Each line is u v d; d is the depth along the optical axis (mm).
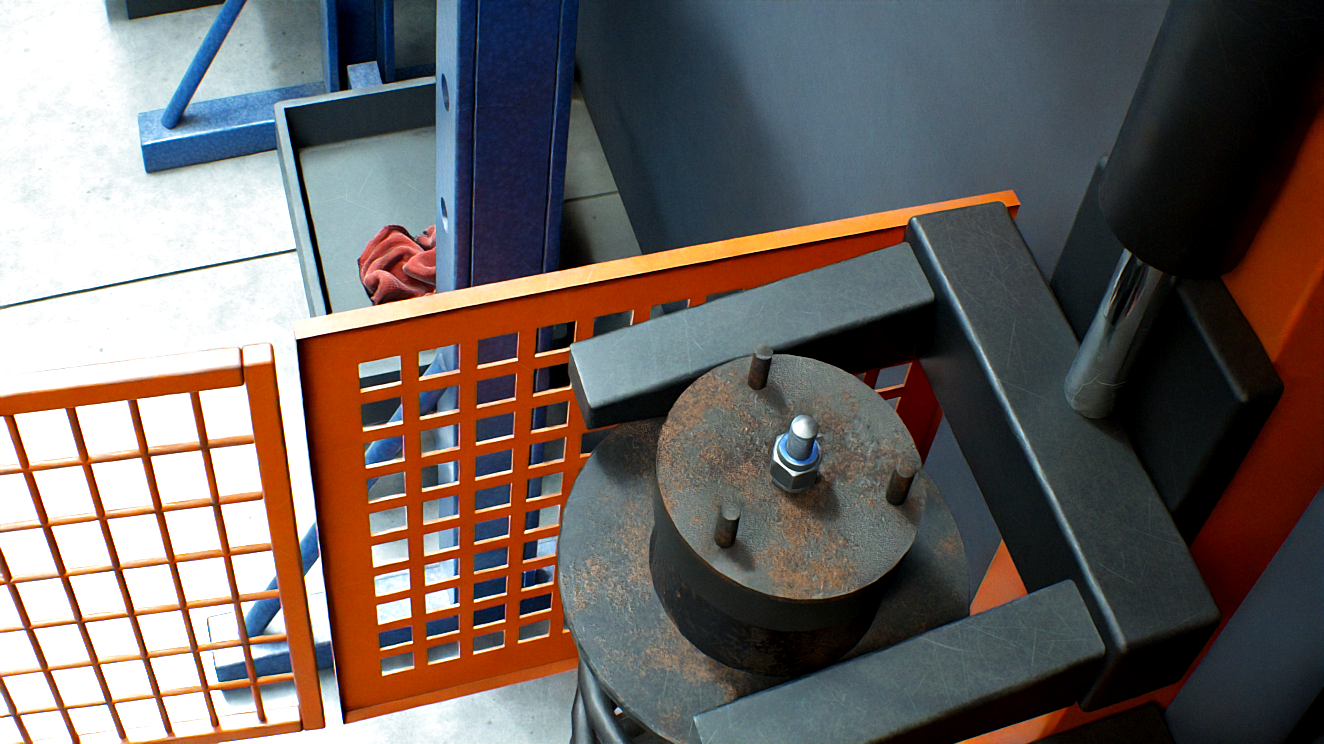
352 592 888
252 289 1898
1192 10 478
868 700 570
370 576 882
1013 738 830
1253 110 481
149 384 691
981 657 577
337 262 1766
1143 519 602
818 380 627
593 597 627
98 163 1989
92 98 2057
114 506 1696
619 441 673
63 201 1944
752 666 613
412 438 800
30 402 679
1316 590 820
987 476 650
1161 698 817
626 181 2021
